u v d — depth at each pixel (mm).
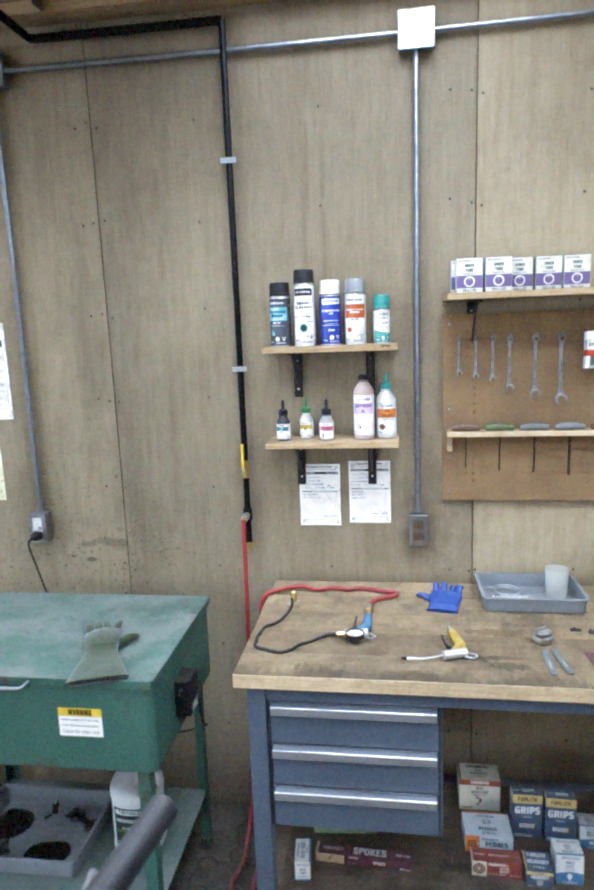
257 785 1817
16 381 2369
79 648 1896
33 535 2372
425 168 2055
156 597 2233
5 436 2414
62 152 2200
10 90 2187
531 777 2370
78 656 1850
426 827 1776
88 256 2251
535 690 1628
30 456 2414
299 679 1711
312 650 1846
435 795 1757
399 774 1759
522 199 2032
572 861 1888
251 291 2197
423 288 2120
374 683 1684
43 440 2396
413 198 2055
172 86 2114
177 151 2148
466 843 2028
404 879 1937
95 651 1818
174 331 2257
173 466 2346
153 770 1760
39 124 2194
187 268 2212
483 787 2181
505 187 2033
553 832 2048
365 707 1731
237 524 2352
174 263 2215
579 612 2004
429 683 1663
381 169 2073
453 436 2107
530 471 2152
